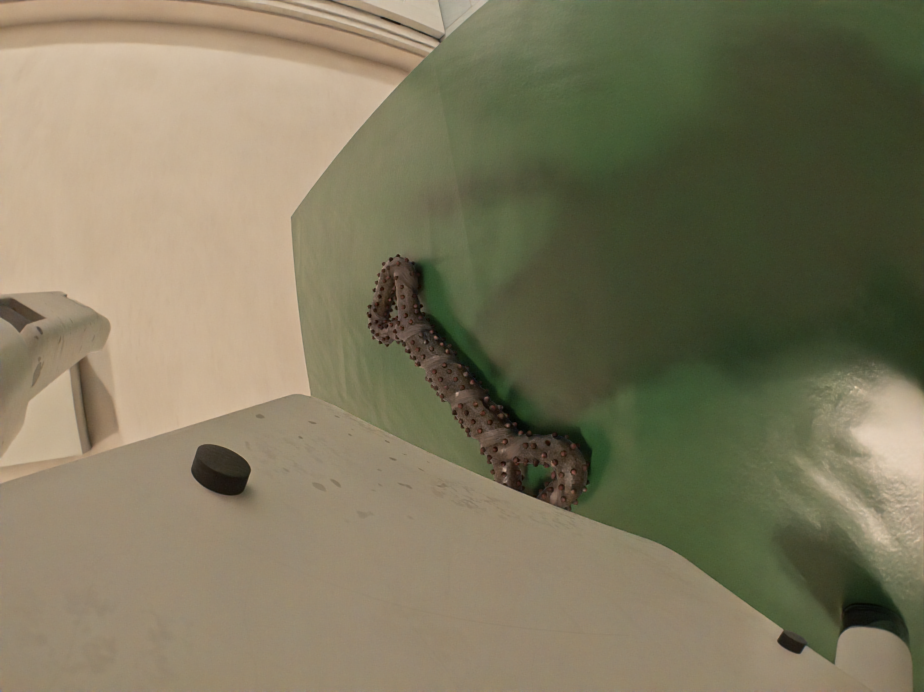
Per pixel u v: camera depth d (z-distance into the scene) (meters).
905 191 0.074
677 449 0.158
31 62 0.427
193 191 0.835
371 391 0.362
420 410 0.304
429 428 0.298
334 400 0.435
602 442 0.188
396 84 1.329
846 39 0.073
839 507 0.101
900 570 0.075
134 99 0.692
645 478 0.171
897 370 0.085
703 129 0.132
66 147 0.569
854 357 0.099
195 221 0.840
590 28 0.159
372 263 0.338
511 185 0.214
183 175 0.814
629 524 0.178
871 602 0.082
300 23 0.963
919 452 0.076
